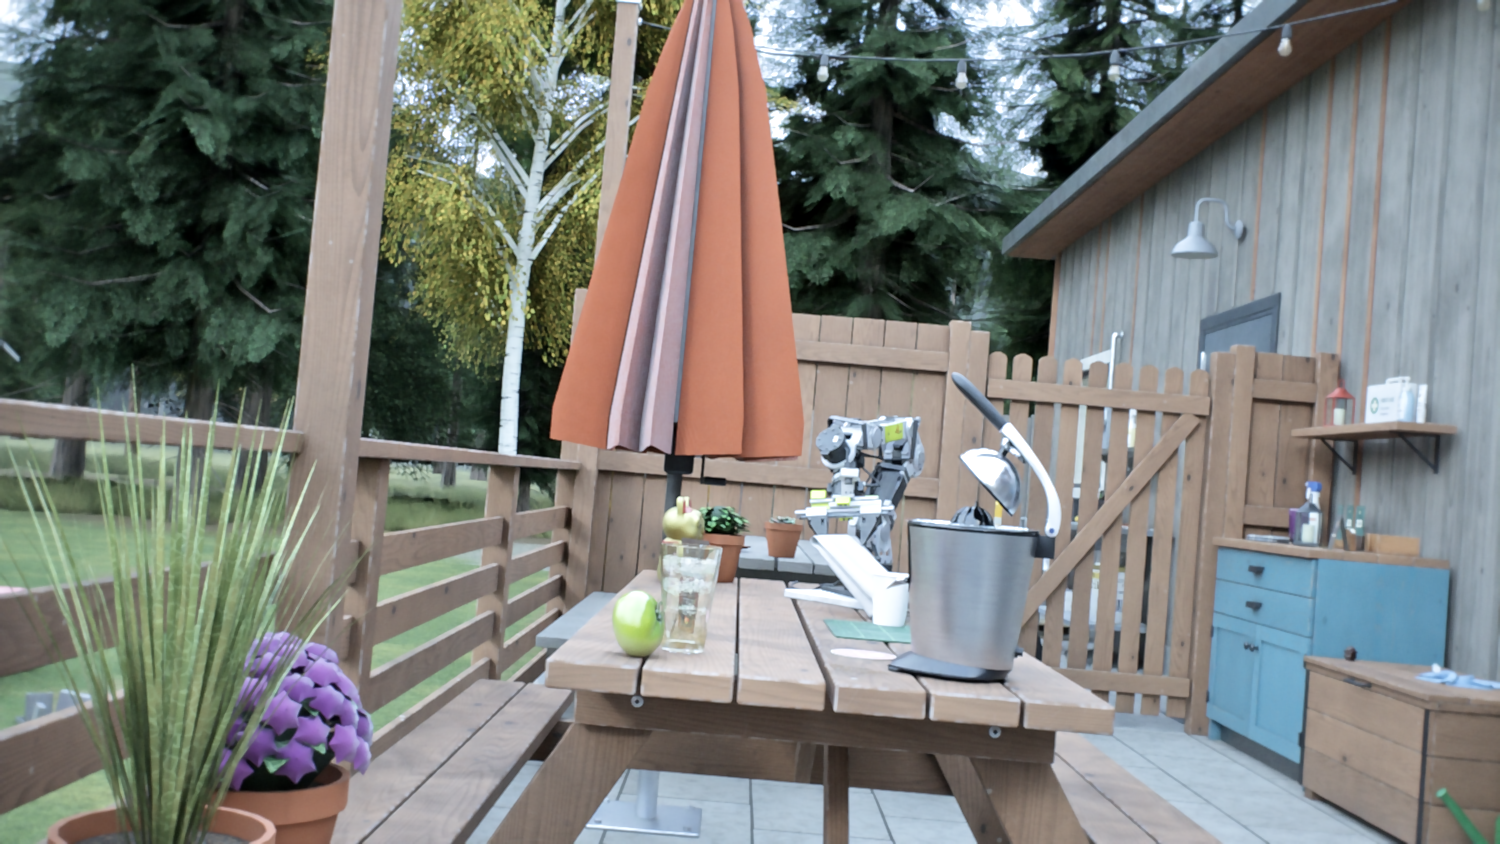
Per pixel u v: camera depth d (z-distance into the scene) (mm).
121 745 1846
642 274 3982
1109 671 6593
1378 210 6401
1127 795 2819
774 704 1819
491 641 4690
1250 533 6622
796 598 3105
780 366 3911
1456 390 5563
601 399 4028
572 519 6372
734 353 3897
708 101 4061
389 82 2414
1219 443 6593
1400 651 5406
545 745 3323
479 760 2632
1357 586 5415
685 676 1820
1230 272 8346
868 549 3097
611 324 4047
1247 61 7236
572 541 6368
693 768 3322
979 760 2094
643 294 3925
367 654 2969
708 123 4049
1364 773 4781
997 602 1937
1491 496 5238
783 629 2434
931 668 1947
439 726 2928
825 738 2056
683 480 6626
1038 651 8784
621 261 4062
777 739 2056
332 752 1566
